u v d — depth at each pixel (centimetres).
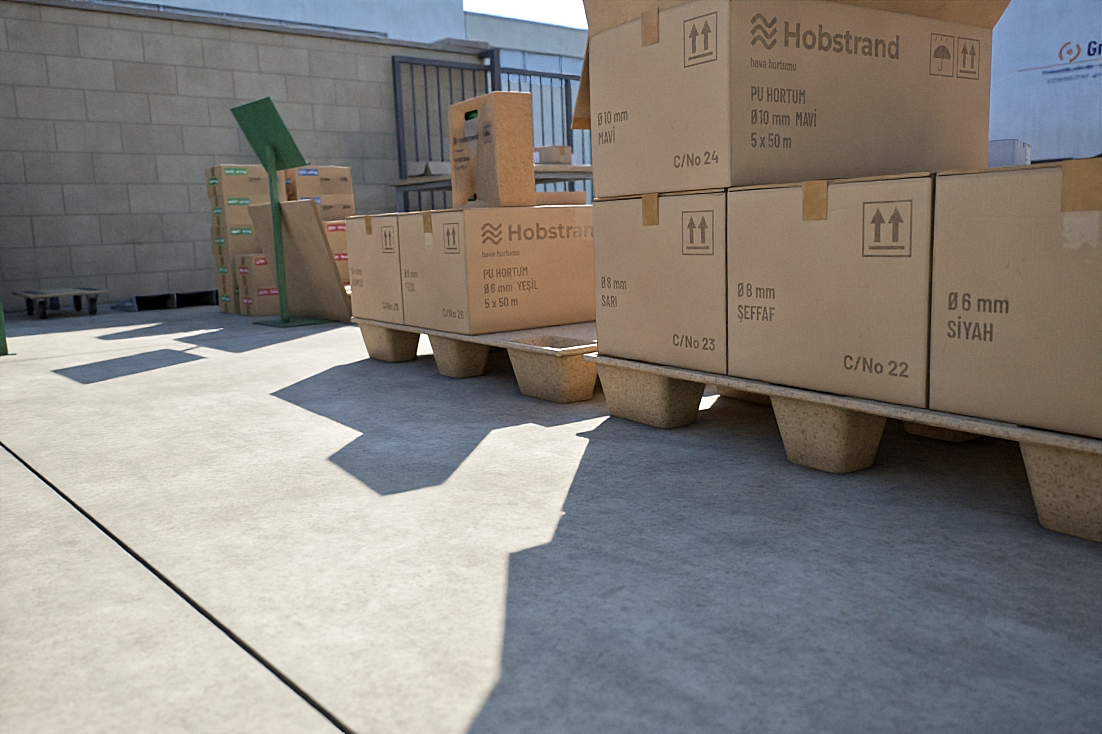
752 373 153.3
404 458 163.7
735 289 154.3
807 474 143.7
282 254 417.1
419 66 738.7
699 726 73.4
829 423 140.3
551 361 205.2
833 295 136.7
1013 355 114.0
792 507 127.7
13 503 144.8
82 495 147.8
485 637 90.9
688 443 166.6
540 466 154.7
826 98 163.4
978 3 181.9
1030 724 71.9
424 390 232.5
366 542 120.1
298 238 414.8
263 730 75.4
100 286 595.9
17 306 565.4
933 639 86.8
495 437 177.3
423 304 252.9
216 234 491.7
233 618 97.8
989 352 116.8
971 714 73.6
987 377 117.5
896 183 125.2
